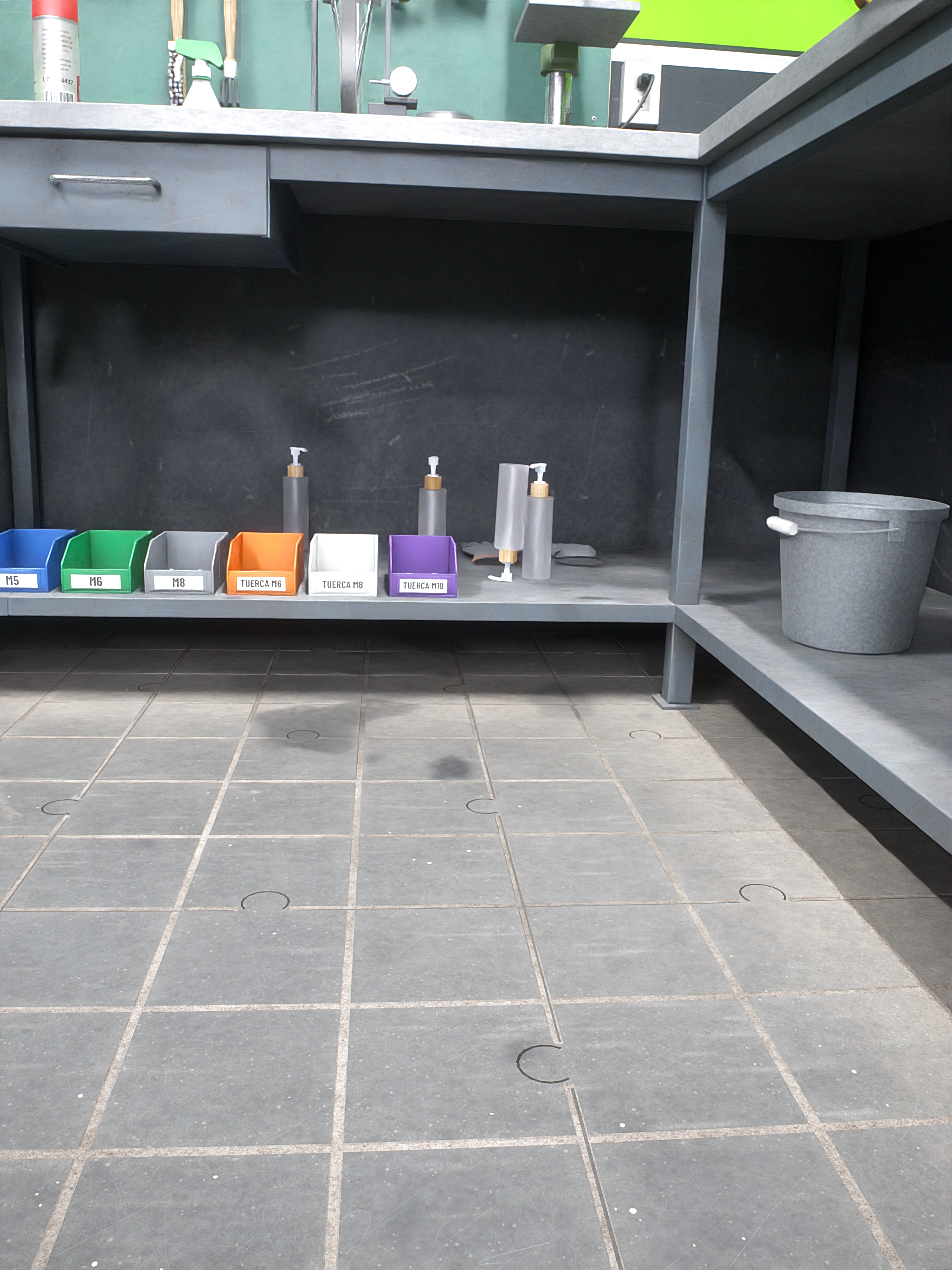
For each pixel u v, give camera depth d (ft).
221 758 4.593
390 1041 2.647
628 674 6.175
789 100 3.803
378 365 7.082
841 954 3.127
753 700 5.729
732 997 2.895
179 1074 2.485
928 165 4.742
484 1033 2.693
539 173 4.909
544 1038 2.680
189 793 4.193
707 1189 2.172
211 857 3.638
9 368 6.637
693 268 5.133
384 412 7.155
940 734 3.443
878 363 7.074
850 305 7.044
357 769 4.531
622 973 2.995
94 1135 2.269
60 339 6.852
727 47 6.828
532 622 7.460
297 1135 2.296
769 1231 2.061
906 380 6.687
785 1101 2.457
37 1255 1.940
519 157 4.885
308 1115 2.362
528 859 3.709
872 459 7.160
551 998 2.861
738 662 4.443
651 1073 2.551
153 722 5.038
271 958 3.012
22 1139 2.241
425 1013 2.772
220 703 5.383
